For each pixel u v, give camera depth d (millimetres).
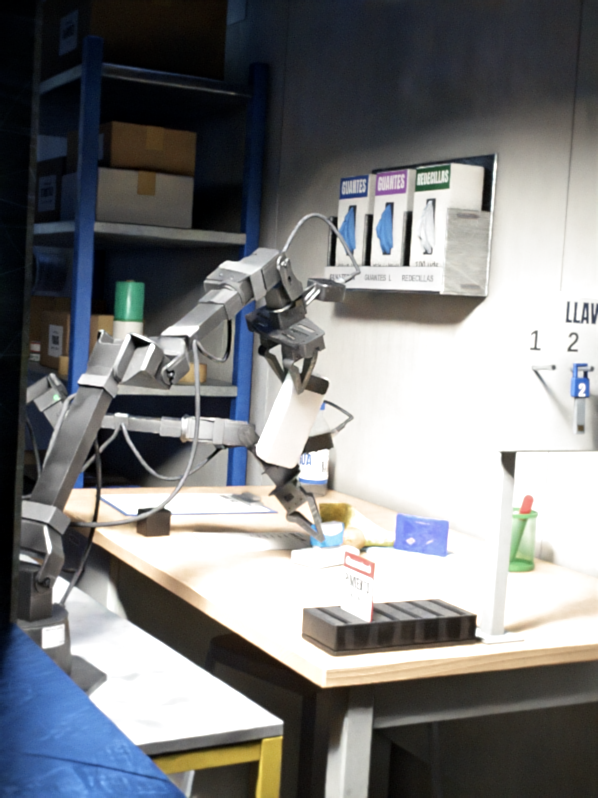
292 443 1896
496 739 2174
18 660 352
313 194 2997
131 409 4123
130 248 3979
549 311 1598
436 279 2318
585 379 1606
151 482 3944
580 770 1976
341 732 1499
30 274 391
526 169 2259
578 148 2132
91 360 1522
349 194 2651
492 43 2359
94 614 1757
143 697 1409
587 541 2093
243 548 2116
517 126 2285
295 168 3085
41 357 3609
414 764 2555
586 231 2109
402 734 2446
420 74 2582
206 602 1772
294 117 3094
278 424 1869
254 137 3201
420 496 2553
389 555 2125
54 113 3705
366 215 2566
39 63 386
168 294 3841
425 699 1548
